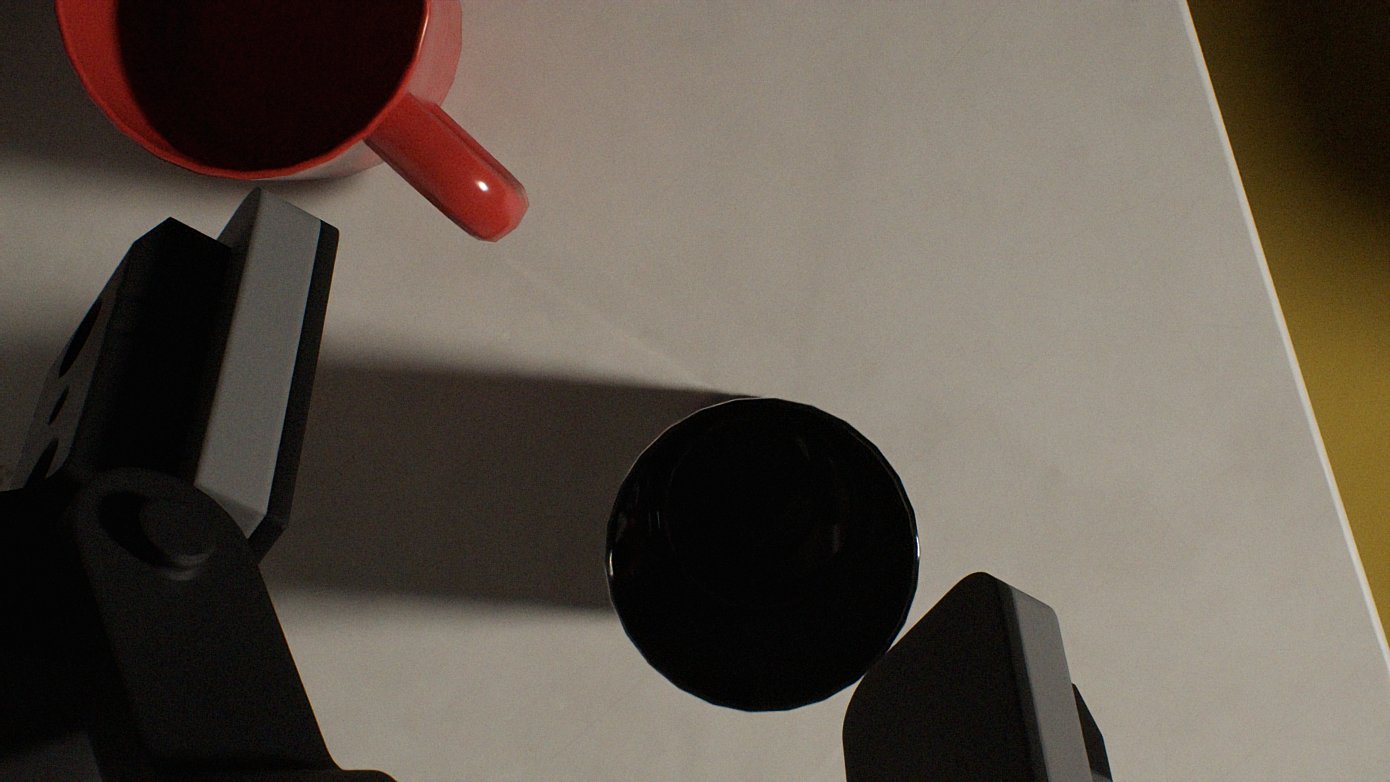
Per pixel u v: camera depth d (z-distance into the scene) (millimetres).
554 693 597
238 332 160
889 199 587
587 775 598
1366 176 867
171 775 126
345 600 597
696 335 590
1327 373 870
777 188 588
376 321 593
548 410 593
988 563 592
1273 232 868
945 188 587
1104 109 584
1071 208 586
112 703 131
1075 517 590
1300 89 866
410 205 591
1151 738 593
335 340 593
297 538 596
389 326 593
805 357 590
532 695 597
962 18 584
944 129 586
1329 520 589
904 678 205
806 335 590
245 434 153
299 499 596
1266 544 590
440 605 596
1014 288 588
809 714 595
